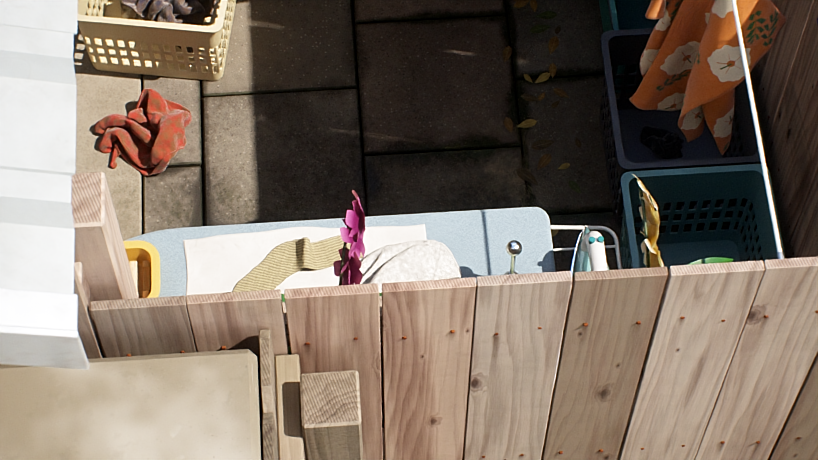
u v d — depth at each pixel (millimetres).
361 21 4936
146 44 4885
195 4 4810
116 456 2670
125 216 4654
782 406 3250
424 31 4918
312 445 2867
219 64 4774
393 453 3309
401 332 2878
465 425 3253
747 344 3011
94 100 4810
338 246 3619
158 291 3509
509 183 4708
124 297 2835
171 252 3615
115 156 4712
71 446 2677
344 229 2982
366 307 2792
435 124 4786
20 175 2194
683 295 2834
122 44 4885
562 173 4722
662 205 4467
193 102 4811
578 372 3061
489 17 4940
